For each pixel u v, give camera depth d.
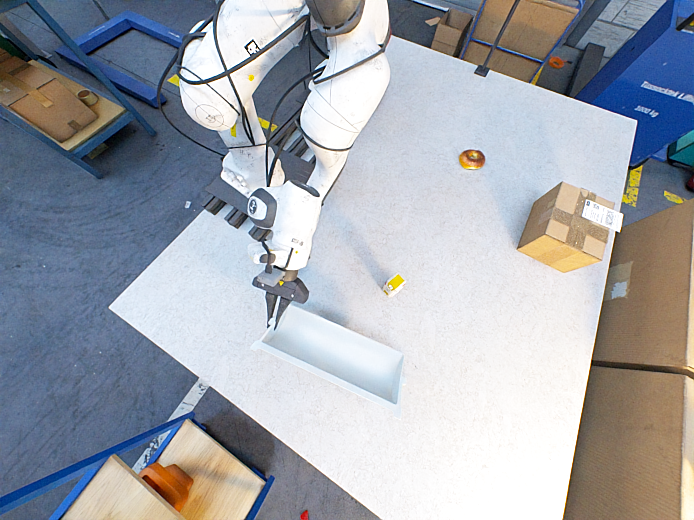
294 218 0.458
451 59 1.148
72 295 1.413
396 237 0.787
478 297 0.716
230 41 0.411
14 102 1.336
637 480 0.537
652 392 0.590
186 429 1.011
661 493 0.496
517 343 0.668
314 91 0.390
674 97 1.337
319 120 0.393
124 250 1.524
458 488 0.549
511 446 0.580
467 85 1.079
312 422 0.592
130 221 1.603
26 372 1.261
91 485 0.673
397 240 0.783
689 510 0.463
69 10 2.522
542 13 1.687
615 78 1.401
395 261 0.755
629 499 0.533
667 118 1.414
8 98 1.342
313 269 0.742
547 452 0.577
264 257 0.459
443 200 0.845
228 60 0.424
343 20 0.323
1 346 1.306
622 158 0.928
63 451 1.139
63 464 1.121
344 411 0.602
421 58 1.148
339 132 0.405
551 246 0.686
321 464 0.562
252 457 1.138
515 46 1.898
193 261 0.746
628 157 0.930
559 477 0.560
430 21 2.546
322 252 0.763
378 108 1.016
